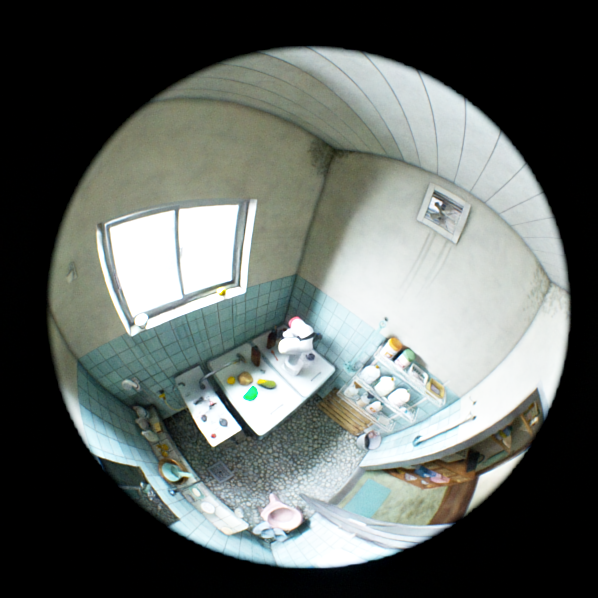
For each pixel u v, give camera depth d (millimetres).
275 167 618
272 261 1065
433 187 499
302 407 1592
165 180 302
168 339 711
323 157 745
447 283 656
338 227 984
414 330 865
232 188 555
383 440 1218
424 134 214
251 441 1136
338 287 1144
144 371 612
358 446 1272
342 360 1335
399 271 830
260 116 334
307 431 1371
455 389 711
